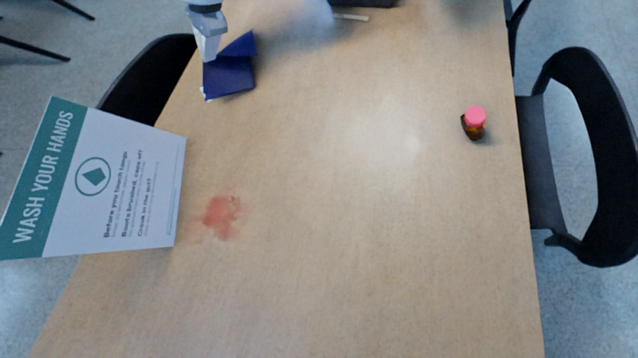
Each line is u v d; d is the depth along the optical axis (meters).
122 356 0.513
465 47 0.852
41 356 0.513
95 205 0.488
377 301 0.551
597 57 0.770
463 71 0.810
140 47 1.679
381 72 0.809
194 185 0.659
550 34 1.714
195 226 0.617
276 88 0.785
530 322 0.534
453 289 0.560
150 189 0.588
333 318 0.538
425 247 0.595
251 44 0.811
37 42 1.700
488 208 0.632
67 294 0.558
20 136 1.409
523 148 0.956
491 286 0.562
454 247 0.595
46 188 0.434
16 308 1.073
